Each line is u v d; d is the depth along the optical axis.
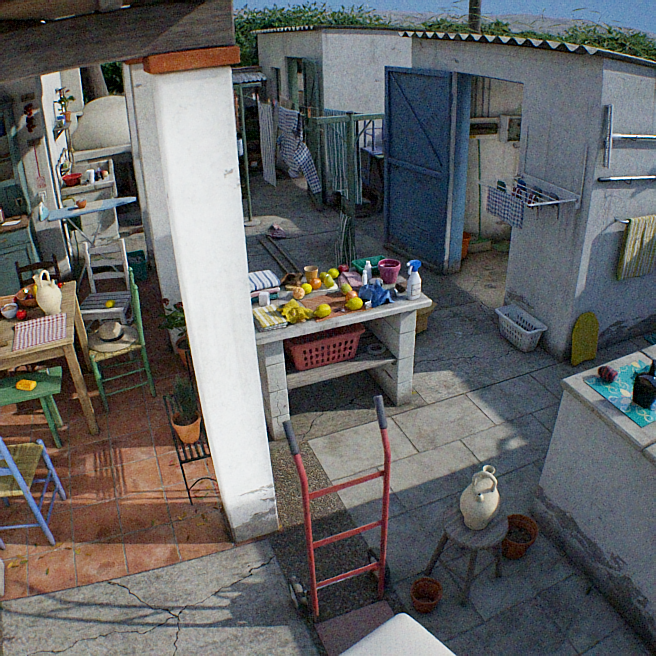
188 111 1.712
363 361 3.515
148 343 4.514
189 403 2.896
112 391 3.934
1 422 3.600
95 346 3.603
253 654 2.202
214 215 1.924
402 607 2.407
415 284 3.268
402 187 5.621
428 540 2.750
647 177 3.523
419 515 2.901
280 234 6.512
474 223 6.057
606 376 2.342
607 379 2.342
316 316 3.169
